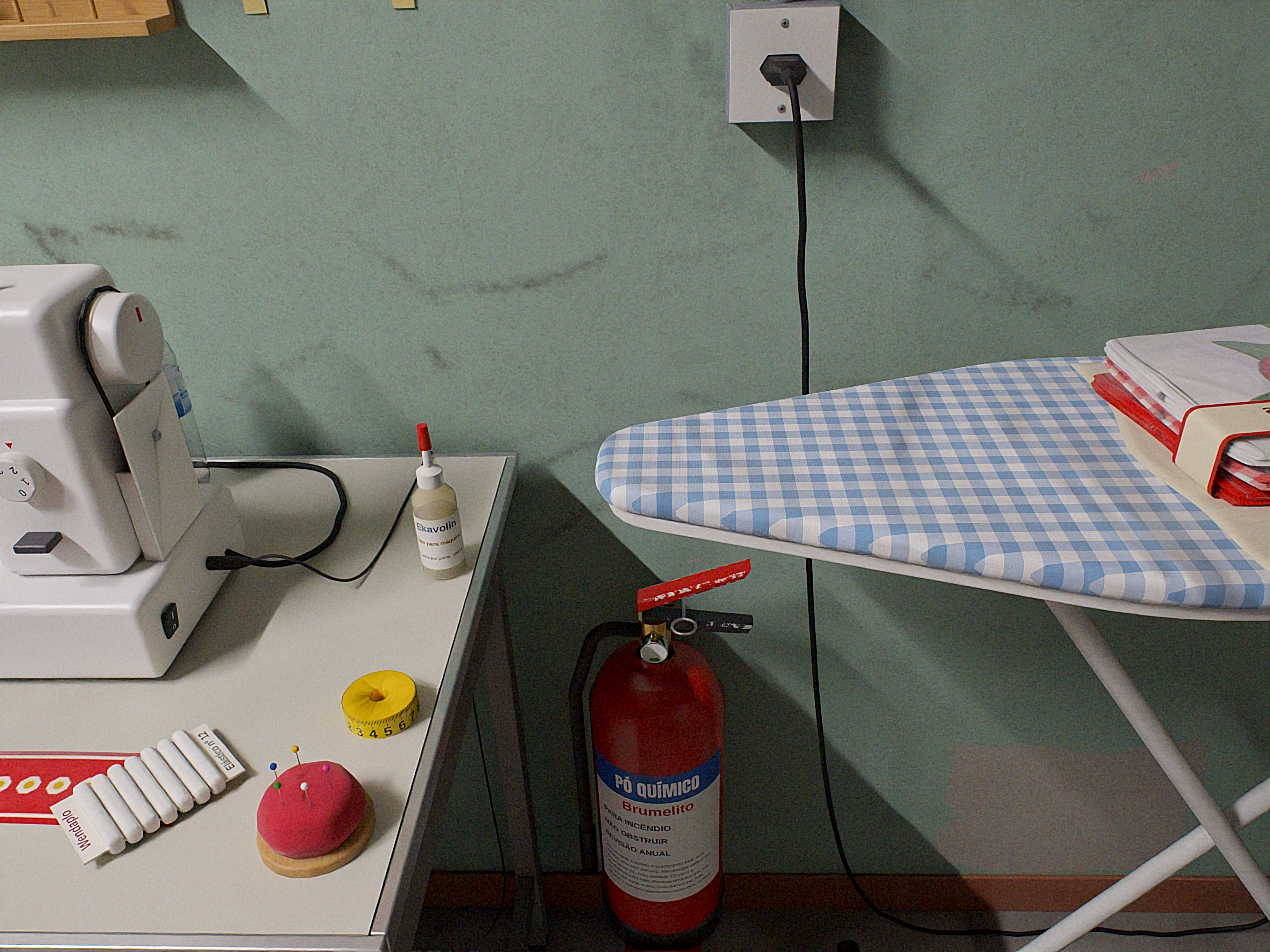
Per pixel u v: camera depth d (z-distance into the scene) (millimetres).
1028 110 848
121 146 891
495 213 910
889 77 839
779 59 785
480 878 1374
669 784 1037
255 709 704
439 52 842
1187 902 1347
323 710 701
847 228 905
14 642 709
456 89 856
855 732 1220
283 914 561
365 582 829
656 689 1015
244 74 856
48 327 633
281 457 1020
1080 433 758
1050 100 844
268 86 860
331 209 913
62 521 691
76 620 696
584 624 1149
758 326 956
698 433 781
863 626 1136
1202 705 1178
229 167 897
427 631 771
